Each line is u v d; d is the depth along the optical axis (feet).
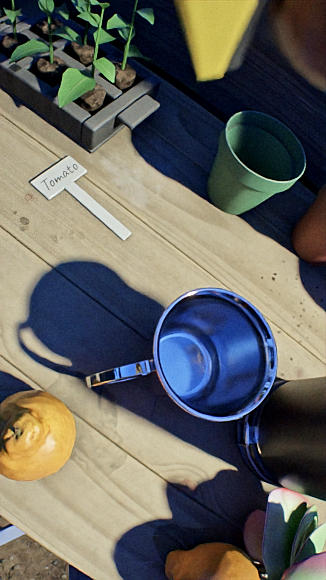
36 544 3.007
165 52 1.598
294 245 1.373
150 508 0.927
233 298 0.860
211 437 1.042
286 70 1.346
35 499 0.857
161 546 0.898
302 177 2.153
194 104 1.521
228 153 1.083
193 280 1.210
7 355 0.962
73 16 2.186
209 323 1.022
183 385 1.064
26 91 1.187
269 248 1.354
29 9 1.475
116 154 1.303
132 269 1.159
